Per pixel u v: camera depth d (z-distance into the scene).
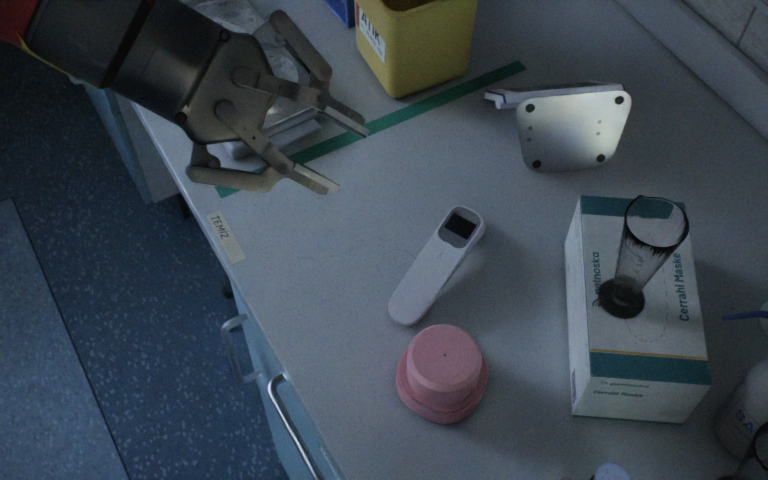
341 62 1.022
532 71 1.019
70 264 1.912
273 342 0.805
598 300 0.740
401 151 0.943
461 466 0.740
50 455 1.660
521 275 0.853
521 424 0.763
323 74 0.598
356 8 0.969
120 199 2.019
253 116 0.590
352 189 0.912
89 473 1.641
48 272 1.899
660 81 1.013
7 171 2.061
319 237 0.875
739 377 0.794
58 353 1.786
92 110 2.180
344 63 1.021
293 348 0.802
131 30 0.544
